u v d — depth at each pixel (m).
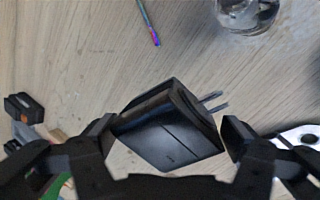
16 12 0.405
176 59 0.258
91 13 0.298
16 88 0.550
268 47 0.197
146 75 0.292
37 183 0.079
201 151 0.104
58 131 0.485
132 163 0.394
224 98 0.246
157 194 0.057
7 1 0.376
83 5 0.300
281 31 0.184
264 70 0.209
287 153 0.083
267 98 0.219
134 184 0.061
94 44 0.320
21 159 0.071
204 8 0.213
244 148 0.091
